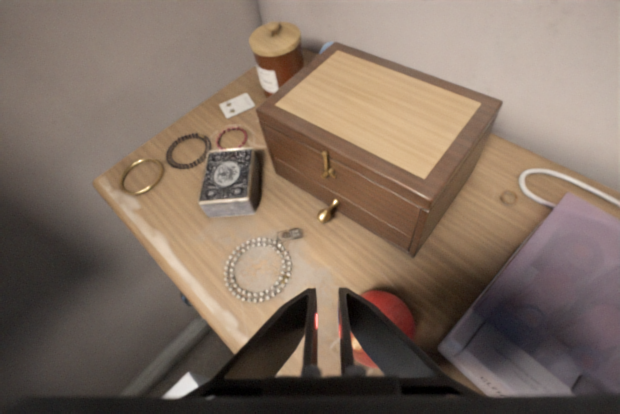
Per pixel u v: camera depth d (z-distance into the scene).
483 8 0.409
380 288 0.391
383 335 0.103
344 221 0.445
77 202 0.653
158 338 1.101
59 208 0.633
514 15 0.390
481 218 0.425
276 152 0.446
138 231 0.475
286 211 0.464
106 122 0.613
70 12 0.490
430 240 0.417
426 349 0.350
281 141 0.414
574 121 0.422
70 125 0.571
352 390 0.056
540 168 0.455
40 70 0.501
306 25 0.652
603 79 0.370
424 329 0.361
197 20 0.636
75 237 0.690
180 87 0.685
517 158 0.468
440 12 0.450
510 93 0.457
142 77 0.618
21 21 0.456
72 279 0.738
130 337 0.992
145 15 0.566
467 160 0.358
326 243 0.431
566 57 0.382
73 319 0.799
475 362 0.287
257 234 0.450
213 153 0.489
